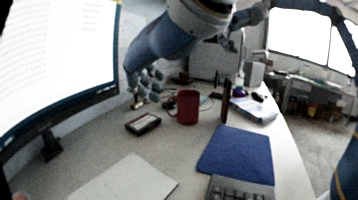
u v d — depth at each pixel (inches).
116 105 20.80
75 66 7.90
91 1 7.39
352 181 13.18
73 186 5.85
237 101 27.61
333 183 18.56
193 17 5.11
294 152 15.04
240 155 14.01
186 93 20.22
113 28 11.46
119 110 19.35
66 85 7.20
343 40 19.01
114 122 16.04
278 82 131.35
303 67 121.69
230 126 19.53
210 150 14.30
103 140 12.27
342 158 19.90
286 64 125.64
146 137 14.77
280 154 14.68
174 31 5.85
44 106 4.85
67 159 7.68
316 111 114.01
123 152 11.67
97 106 16.50
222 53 40.58
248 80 43.78
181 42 6.10
